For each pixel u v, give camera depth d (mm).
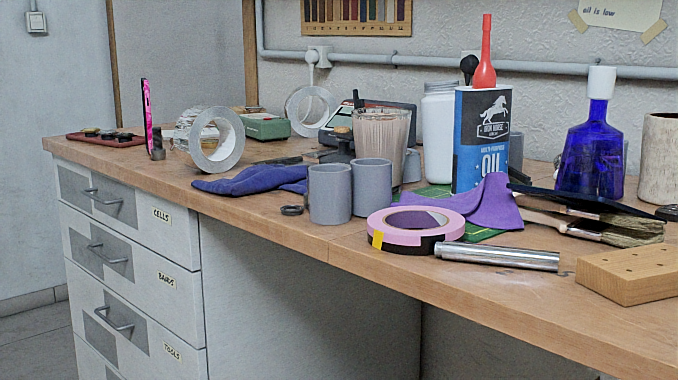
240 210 951
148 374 1365
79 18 2603
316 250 831
